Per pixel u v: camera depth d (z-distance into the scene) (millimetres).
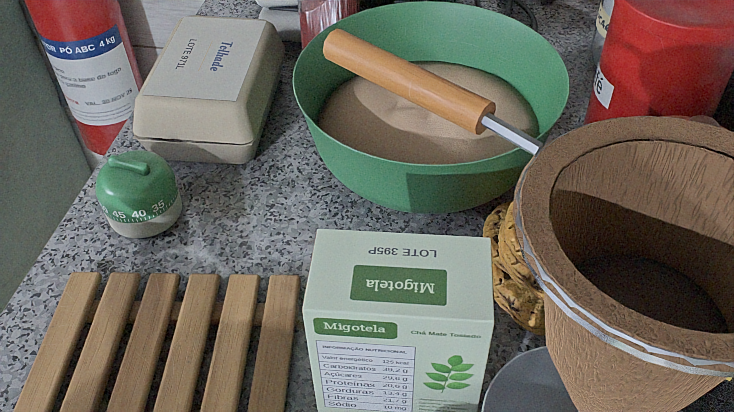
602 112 608
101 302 515
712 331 277
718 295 289
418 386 385
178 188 585
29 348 507
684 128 276
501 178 515
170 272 553
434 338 349
